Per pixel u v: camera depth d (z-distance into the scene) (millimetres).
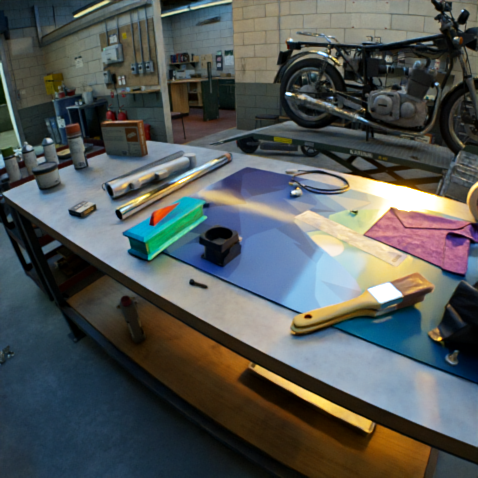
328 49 2109
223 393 979
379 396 349
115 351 1158
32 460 928
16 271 2032
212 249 591
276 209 803
